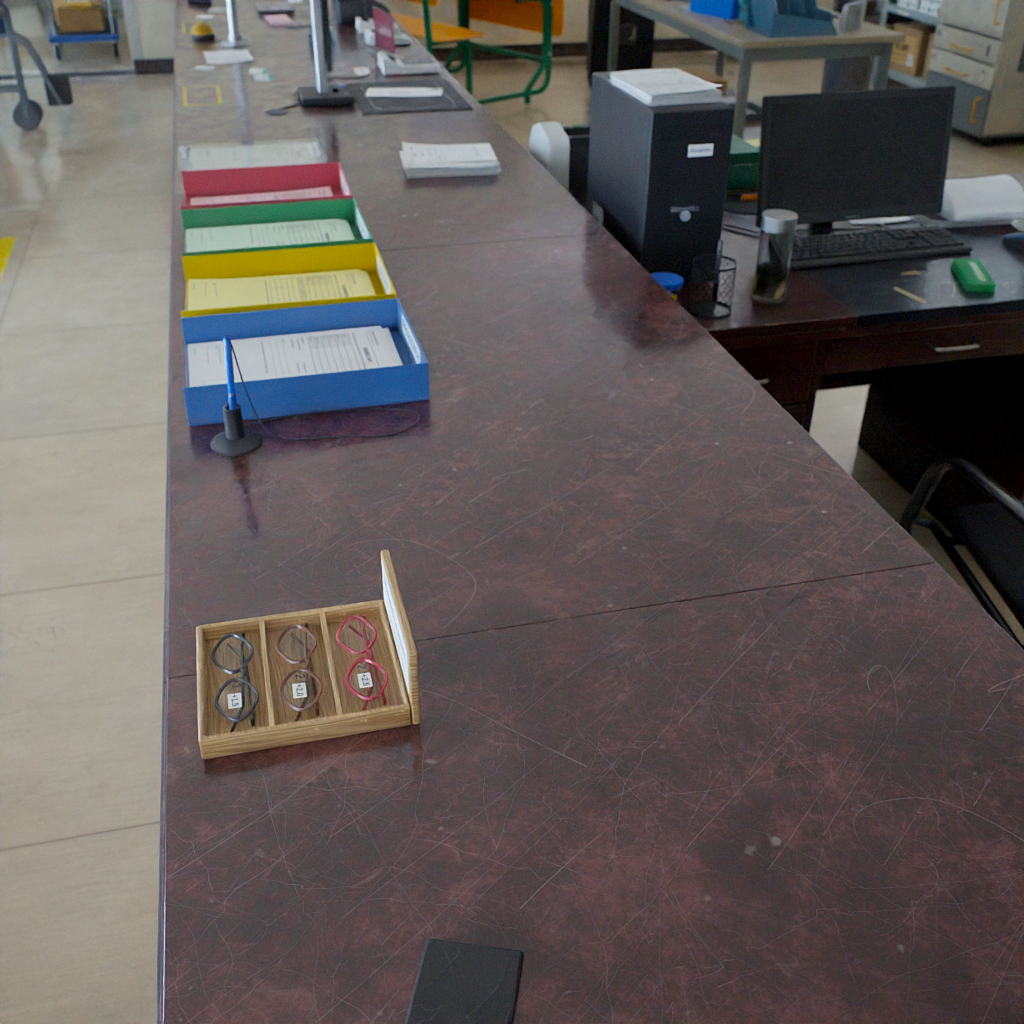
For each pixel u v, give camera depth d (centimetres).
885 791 96.6
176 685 107.7
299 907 86.1
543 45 684.6
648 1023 78.1
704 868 89.5
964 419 274.9
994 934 84.4
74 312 407.0
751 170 283.0
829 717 104.4
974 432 271.7
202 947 83.1
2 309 409.0
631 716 104.3
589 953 82.8
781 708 105.4
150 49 753.9
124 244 469.7
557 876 88.7
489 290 195.3
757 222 242.9
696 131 210.3
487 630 115.2
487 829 92.8
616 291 195.3
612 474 142.0
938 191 250.1
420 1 623.8
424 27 626.3
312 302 175.8
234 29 389.7
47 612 256.6
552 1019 78.3
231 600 119.2
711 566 124.9
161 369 366.6
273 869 89.2
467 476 141.4
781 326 212.1
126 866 195.6
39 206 513.0
